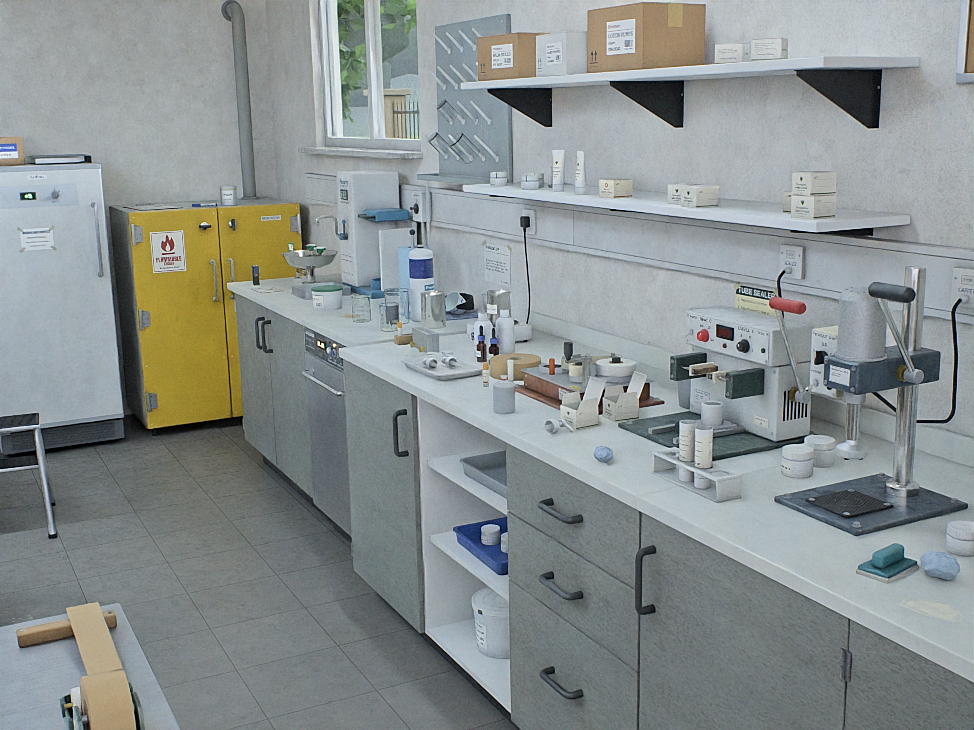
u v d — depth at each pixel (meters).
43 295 5.617
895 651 1.721
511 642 2.910
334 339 4.072
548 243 3.876
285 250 6.162
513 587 2.862
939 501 2.184
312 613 3.878
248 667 3.507
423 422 3.336
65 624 1.800
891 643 1.726
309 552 4.420
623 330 3.610
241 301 5.272
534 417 2.889
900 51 2.500
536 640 2.783
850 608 1.782
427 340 3.673
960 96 2.374
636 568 2.261
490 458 3.249
